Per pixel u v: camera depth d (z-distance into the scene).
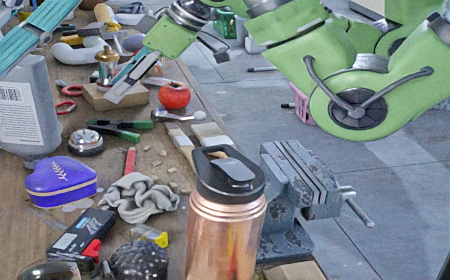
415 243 1.951
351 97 0.502
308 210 0.708
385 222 2.060
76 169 0.781
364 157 2.514
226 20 3.989
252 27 0.522
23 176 0.848
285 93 3.183
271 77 3.412
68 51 1.278
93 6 1.763
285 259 0.684
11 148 0.832
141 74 0.850
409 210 2.137
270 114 2.912
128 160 0.889
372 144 2.633
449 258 1.056
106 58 1.034
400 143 2.651
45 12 0.474
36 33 0.471
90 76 1.185
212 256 0.521
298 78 0.518
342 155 2.525
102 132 0.979
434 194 2.246
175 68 1.306
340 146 2.605
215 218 0.490
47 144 0.824
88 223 0.710
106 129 0.972
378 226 2.036
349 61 0.502
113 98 0.880
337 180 2.324
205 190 0.483
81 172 0.776
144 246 0.631
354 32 0.835
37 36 0.466
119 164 0.890
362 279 1.773
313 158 0.710
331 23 0.515
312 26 0.500
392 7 0.854
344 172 2.390
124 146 0.946
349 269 1.815
